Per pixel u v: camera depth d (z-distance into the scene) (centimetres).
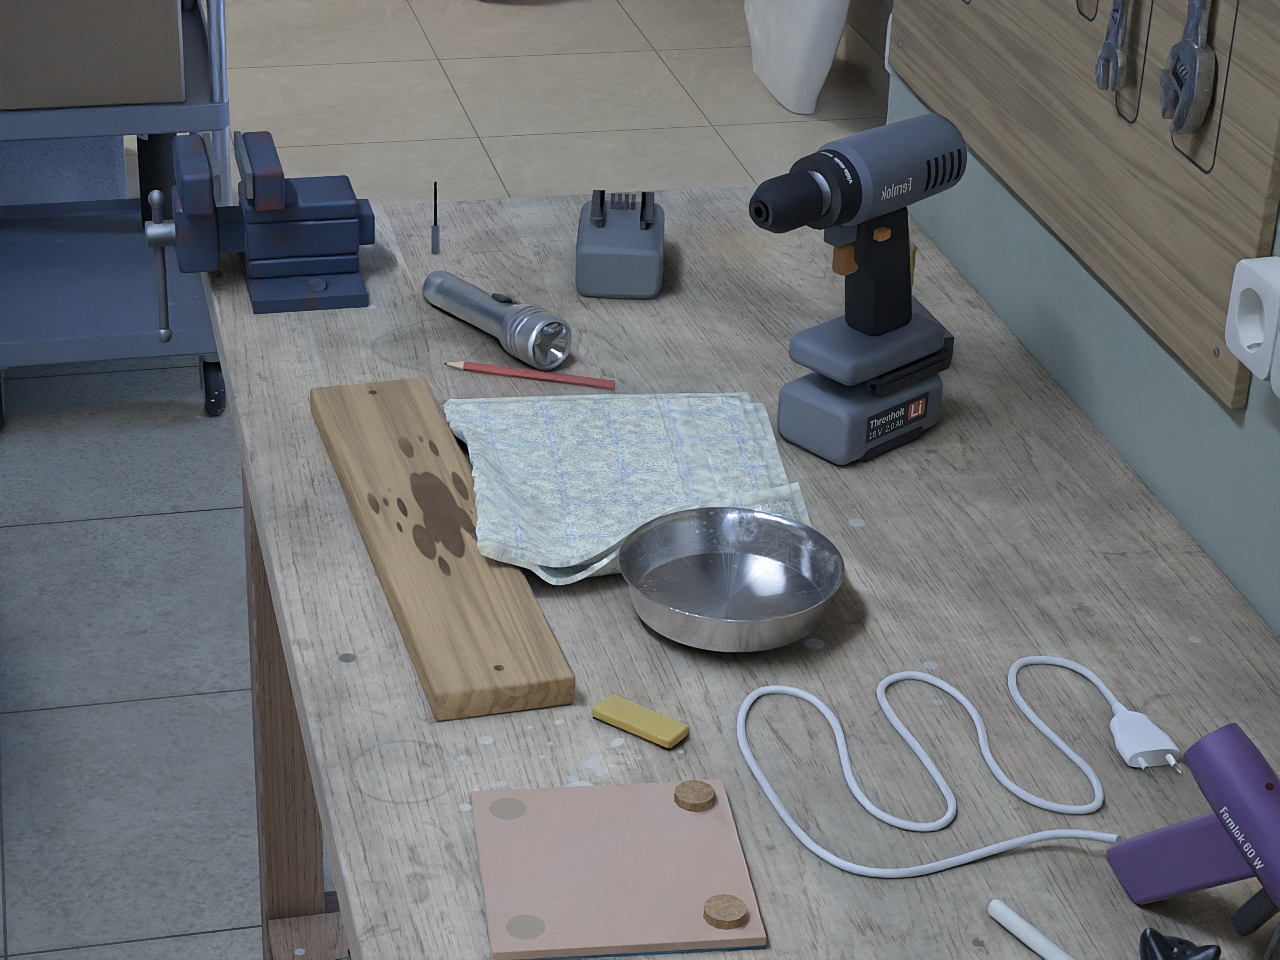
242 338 203.0
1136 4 179.8
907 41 227.1
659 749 153.2
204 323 378.1
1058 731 156.7
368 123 500.5
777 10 512.6
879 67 525.7
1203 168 171.6
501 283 214.7
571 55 542.5
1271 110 161.6
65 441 375.1
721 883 140.3
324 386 195.8
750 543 172.2
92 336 367.5
